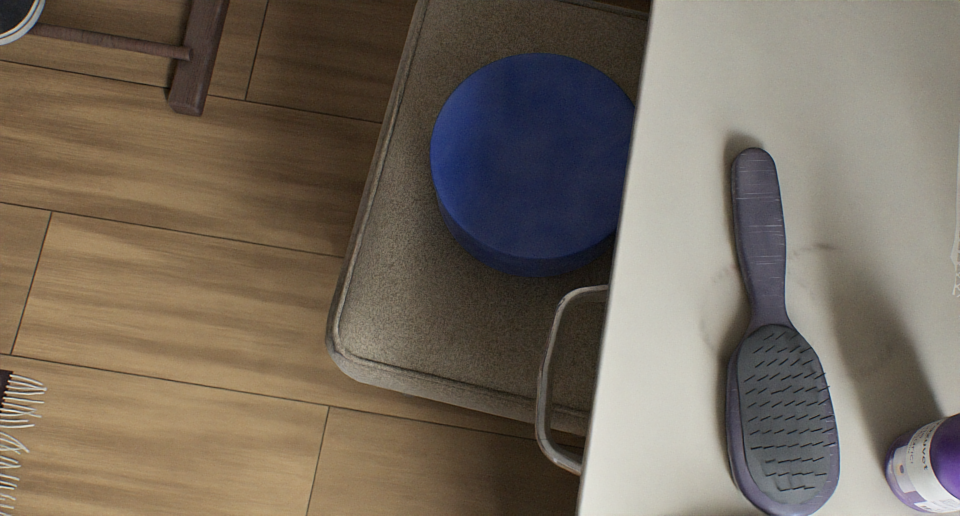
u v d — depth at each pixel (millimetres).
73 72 1563
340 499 1427
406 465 1438
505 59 1017
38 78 1561
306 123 1549
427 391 1059
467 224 979
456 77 1102
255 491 1428
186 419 1449
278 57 1572
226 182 1527
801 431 675
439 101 1098
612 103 1009
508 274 1045
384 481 1432
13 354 1468
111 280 1493
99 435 1444
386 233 1062
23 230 1508
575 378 1028
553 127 1003
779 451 671
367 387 1461
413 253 1053
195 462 1436
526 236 978
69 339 1473
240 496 1427
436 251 1052
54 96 1555
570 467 788
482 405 1061
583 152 997
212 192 1524
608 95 1011
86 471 1433
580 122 1004
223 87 1561
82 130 1543
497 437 1447
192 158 1535
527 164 994
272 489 1429
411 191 1075
